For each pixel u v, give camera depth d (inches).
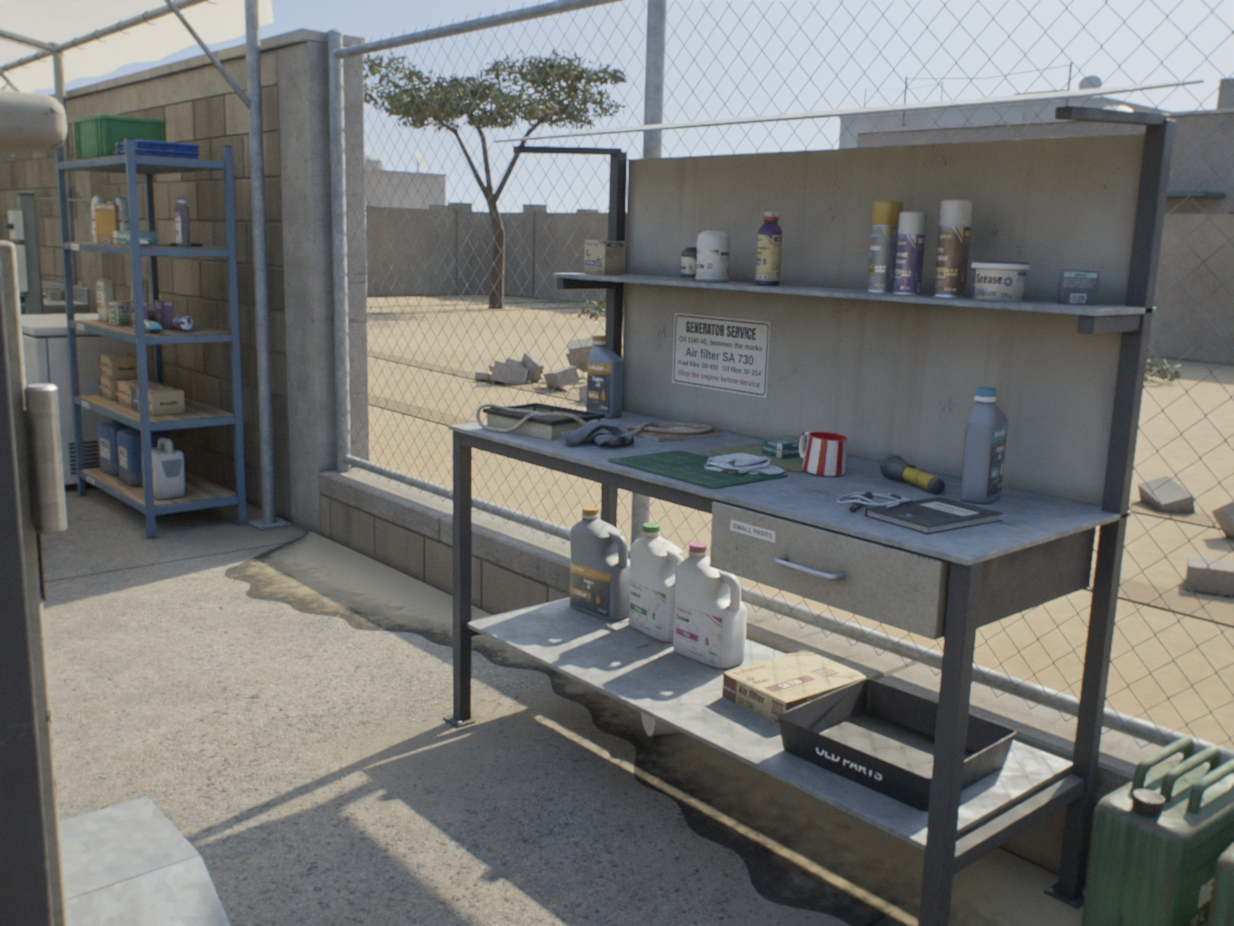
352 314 199.38
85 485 226.74
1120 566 90.02
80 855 52.37
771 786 113.75
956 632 76.10
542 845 101.66
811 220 109.94
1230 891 73.34
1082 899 95.20
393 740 121.81
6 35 265.50
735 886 96.07
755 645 120.06
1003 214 94.66
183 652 145.23
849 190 106.18
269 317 208.66
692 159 121.11
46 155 303.50
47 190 306.33
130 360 217.89
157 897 50.43
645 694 106.30
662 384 128.51
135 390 206.21
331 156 189.71
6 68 306.29
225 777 112.55
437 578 173.30
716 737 97.52
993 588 80.34
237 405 203.77
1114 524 88.82
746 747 95.75
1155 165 83.49
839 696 100.69
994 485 90.81
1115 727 96.45
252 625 155.83
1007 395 96.20
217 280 225.10
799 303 112.19
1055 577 86.35
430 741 121.82
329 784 111.73
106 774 112.46
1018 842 101.64
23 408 20.56
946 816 78.35
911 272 94.67
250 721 125.49
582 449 109.01
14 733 19.77
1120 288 87.93
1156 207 83.79
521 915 91.10
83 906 48.96
